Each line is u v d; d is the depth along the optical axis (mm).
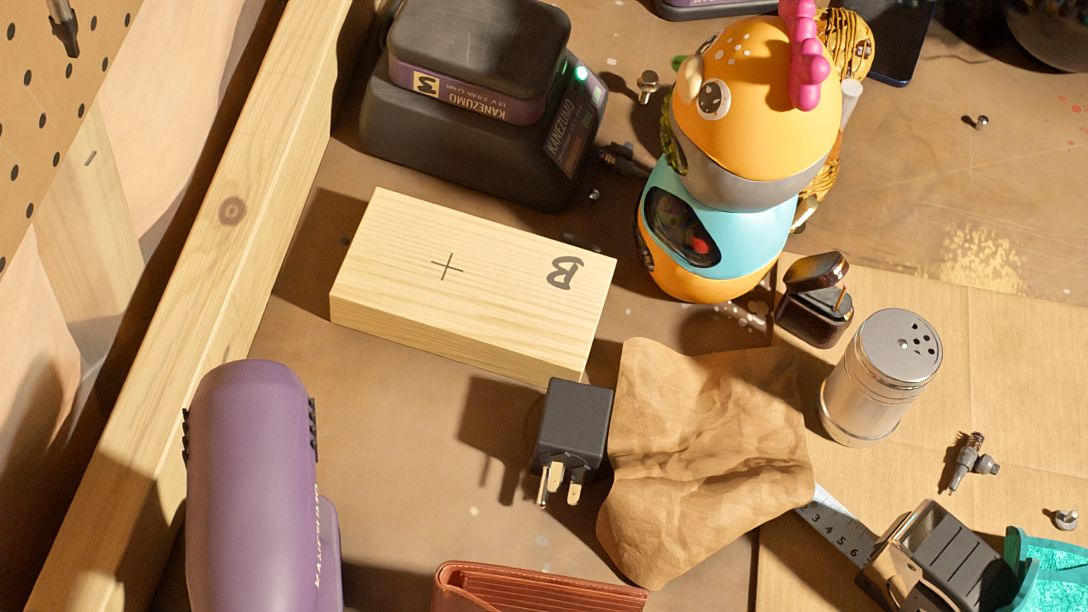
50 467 772
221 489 591
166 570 796
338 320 886
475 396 875
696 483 814
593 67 1030
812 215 979
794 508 845
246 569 573
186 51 812
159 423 748
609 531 812
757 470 833
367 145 952
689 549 804
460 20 896
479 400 874
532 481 848
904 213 989
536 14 905
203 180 880
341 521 822
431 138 924
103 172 715
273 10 1022
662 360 877
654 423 867
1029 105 1056
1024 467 886
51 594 695
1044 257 981
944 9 1099
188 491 607
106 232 740
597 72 1028
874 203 991
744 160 764
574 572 821
